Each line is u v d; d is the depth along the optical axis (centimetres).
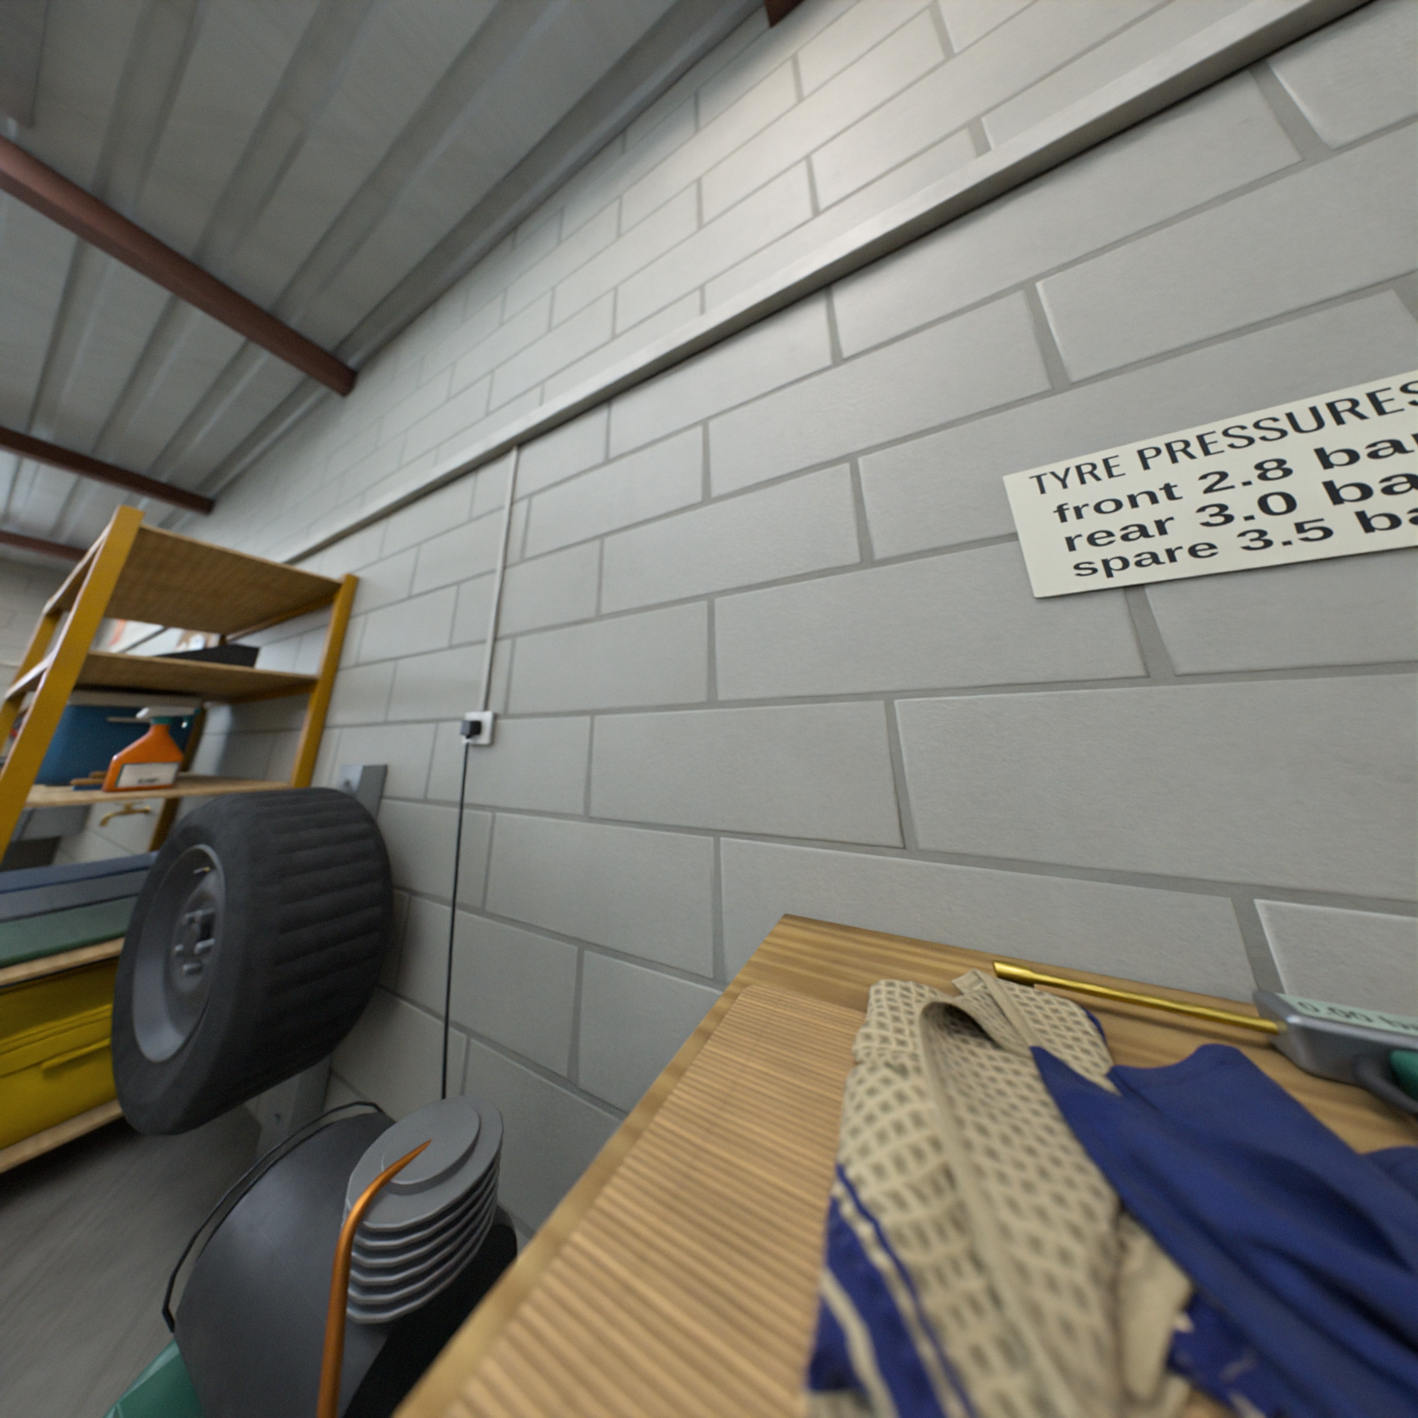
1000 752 40.9
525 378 106.7
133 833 184.3
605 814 62.1
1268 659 33.7
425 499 118.9
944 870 40.8
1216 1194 14.1
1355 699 31.2
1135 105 47.1
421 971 73.5
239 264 144.3
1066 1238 13.5
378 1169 32.1
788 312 68.1
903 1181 15.6
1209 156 44.2
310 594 133.1
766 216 76.4
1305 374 36.7
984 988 31.0
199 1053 53.6
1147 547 38.7
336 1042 64.7
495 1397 11.8
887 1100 18.2
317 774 111.1
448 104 109.6
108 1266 63.0
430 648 98.2
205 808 75.1
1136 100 46.7
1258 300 39.4
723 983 48.4
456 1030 66.5
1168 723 35.7
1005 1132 16.9
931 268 57.2
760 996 30.6
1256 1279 13.2
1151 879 34.1
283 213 130.6
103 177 123.1
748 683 55.8
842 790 47.0
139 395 199.6
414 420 137.4
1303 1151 17.4
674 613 64.9
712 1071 23.6
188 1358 30.3
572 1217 16.6
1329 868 30.0
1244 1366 11.9
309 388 196.2
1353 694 31.3
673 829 56.3
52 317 161.7
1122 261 45.8
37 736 77.4
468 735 78.3
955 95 62.1
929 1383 11.1
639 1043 51.4
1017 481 45.3
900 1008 26.0
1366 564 32.4
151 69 103.7
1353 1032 22.9
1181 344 41.5
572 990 57.9
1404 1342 12.3
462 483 110.2
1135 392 42.5
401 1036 72.0
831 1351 11.6
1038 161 51.6
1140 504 39.7
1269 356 38.1
